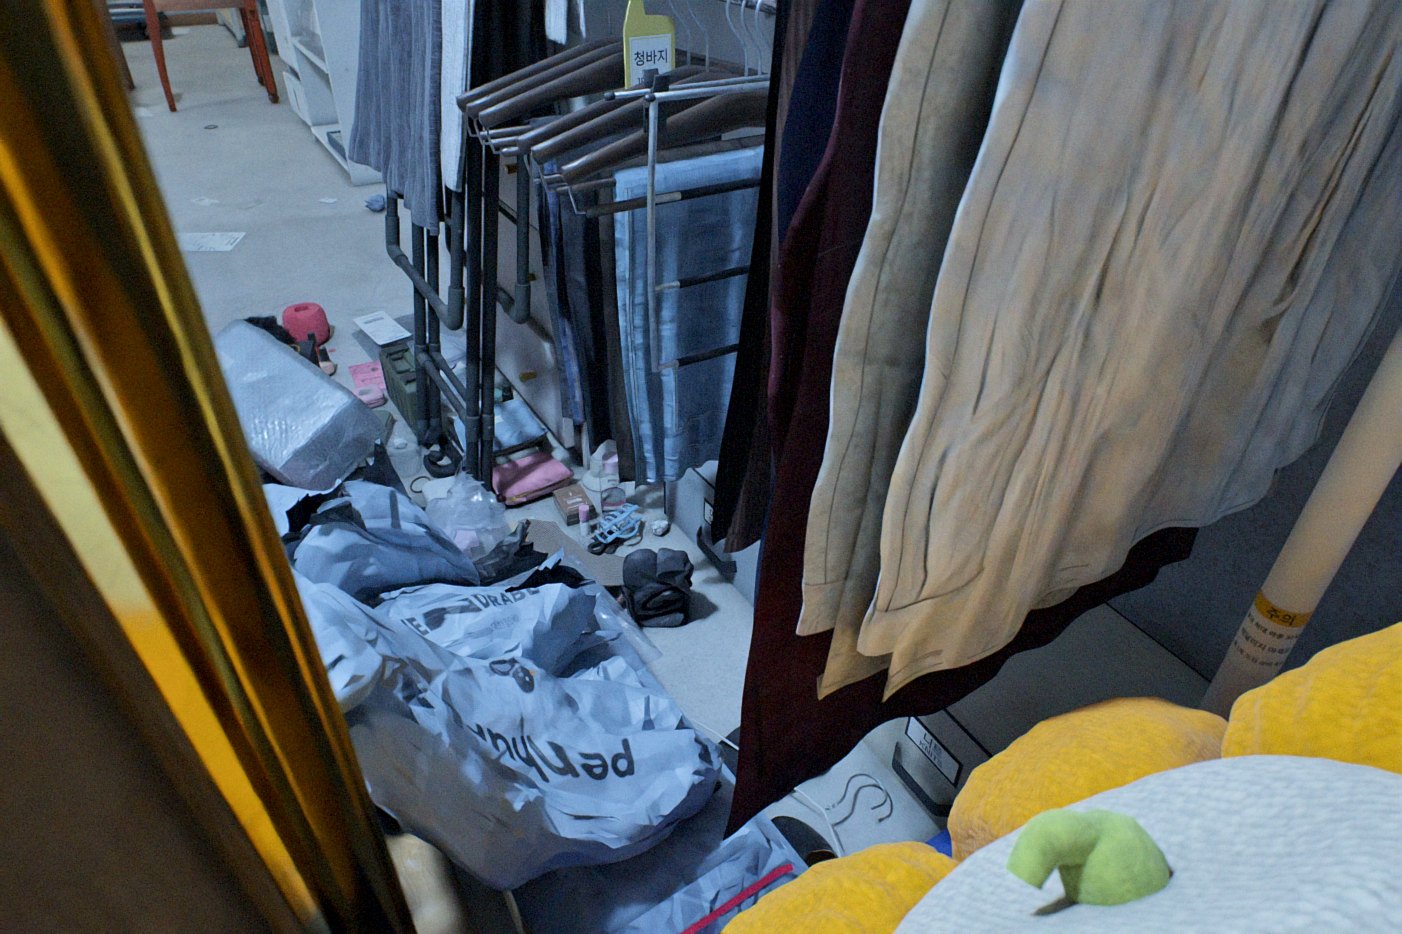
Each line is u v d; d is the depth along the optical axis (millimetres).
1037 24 363
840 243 470
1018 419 499
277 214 2877
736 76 1019
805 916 467
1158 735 490
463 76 1143
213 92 4167
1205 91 438
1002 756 573
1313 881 259
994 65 396
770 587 611
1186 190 480
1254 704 459
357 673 510
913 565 522
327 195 3033
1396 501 904
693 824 837
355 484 896
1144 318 536
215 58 4770
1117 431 591
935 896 398
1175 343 552
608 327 1167
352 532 877
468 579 1027
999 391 472
